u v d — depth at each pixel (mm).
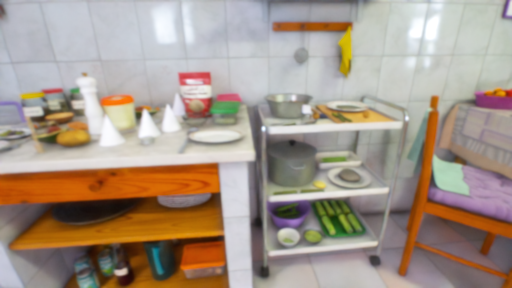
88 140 755
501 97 1212
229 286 1061
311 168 1146
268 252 1150
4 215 807
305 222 1367
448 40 1286
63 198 754
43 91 1064
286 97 1246
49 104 1079
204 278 1100
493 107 1254
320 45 1230
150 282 1082
